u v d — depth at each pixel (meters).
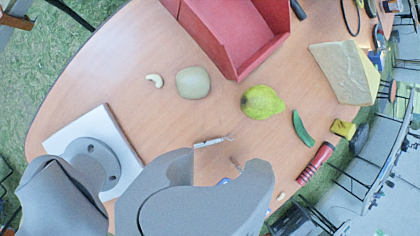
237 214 0.062
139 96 0.222
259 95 0.213
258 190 0.079
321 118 0.331
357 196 1.306
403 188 0.872
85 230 0.107
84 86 0.196
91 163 0.177
